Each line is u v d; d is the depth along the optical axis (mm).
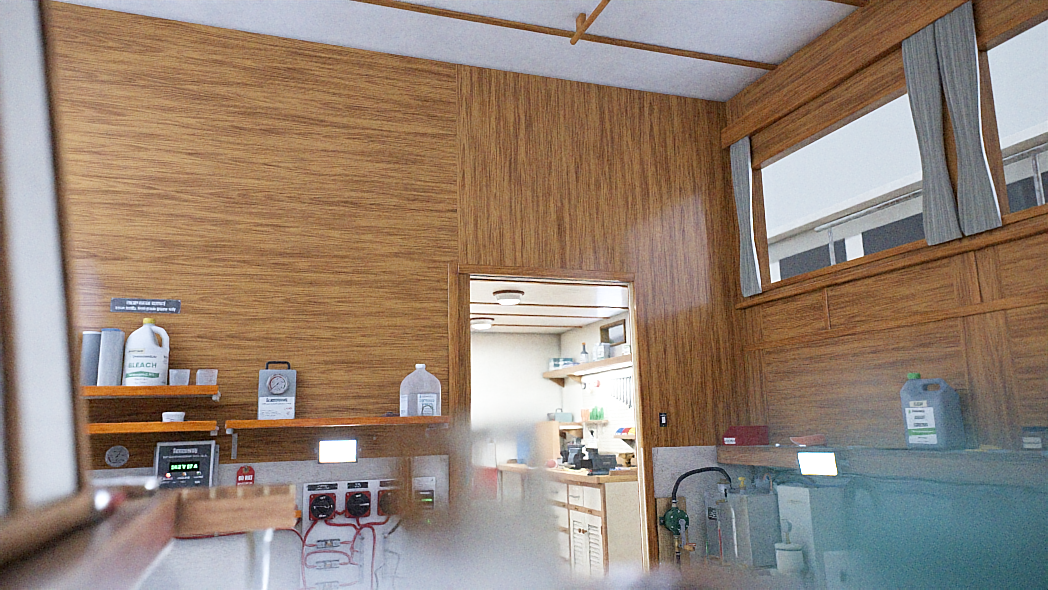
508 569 418
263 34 3526
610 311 5430
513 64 3863
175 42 3383
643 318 3927
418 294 3550
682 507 3798
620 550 4377
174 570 3010
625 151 4091
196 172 3311
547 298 4817
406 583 131
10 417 750
